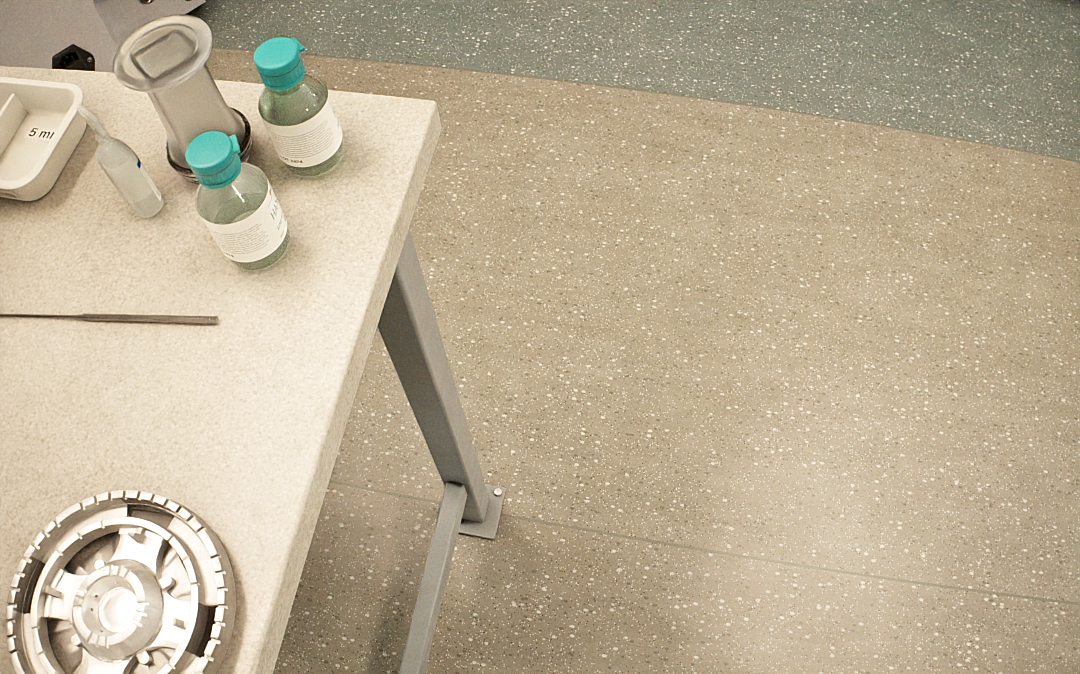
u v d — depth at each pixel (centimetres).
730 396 135.6
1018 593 119.1
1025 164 154.8
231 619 43.0
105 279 54.0
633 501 128.6
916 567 121.9
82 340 52.0
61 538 45.3
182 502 46.9
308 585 124.4
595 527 127.0
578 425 134.4
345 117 59.3
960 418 132.2
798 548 124.2
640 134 160.3
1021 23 172.4
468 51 171.9
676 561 124.2
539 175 156.7
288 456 48.0
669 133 160.2
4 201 57.5
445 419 93.2
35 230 56.1
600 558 124.8
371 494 130.5
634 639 119.3
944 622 118.0
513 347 141.0
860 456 130.2
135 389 50.3
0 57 149.5
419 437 134.5
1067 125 159.0
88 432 49.1
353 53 173.2
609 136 160.3
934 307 141.5
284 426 48.8
